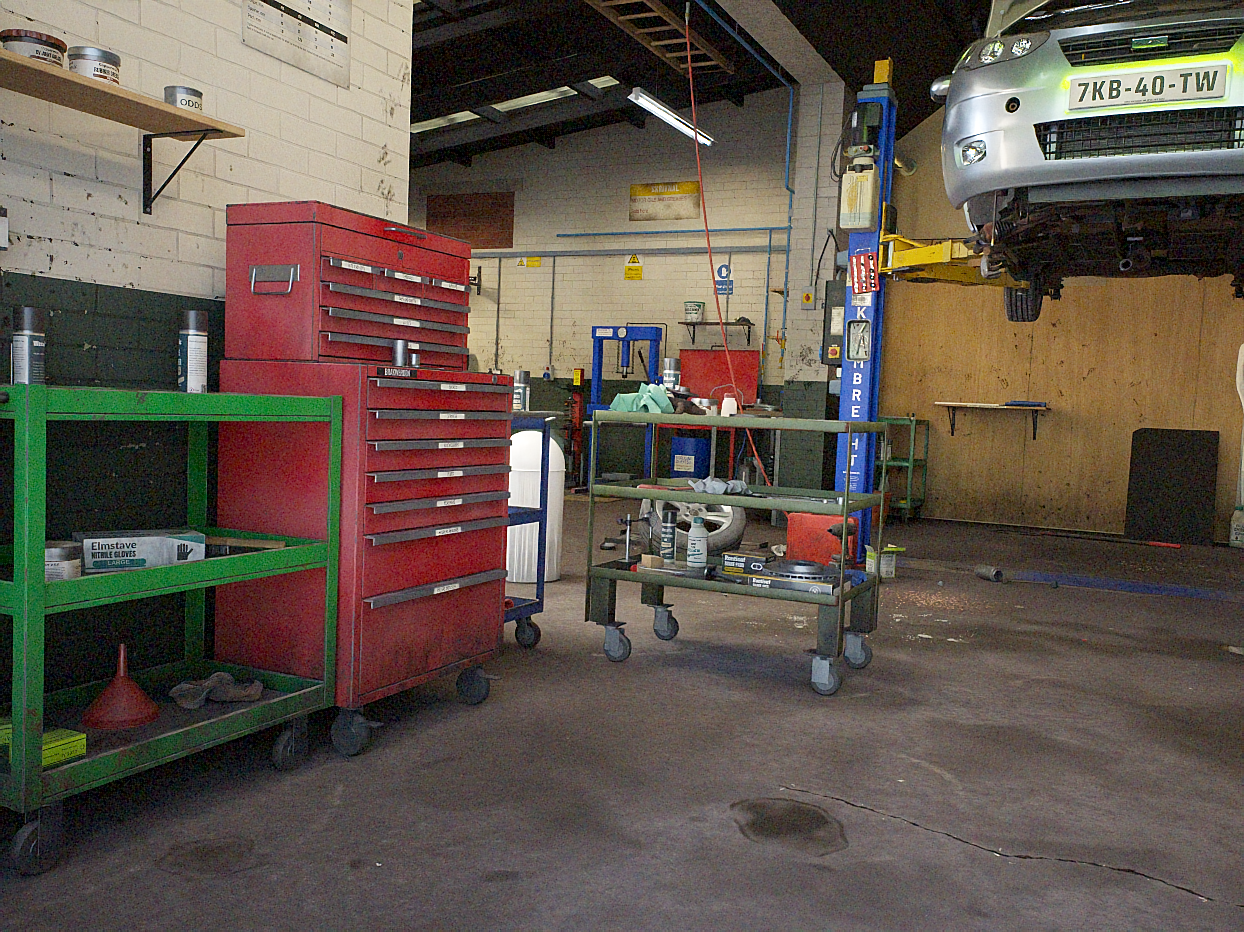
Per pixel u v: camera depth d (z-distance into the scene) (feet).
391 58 11.077
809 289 26.478
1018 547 25.139
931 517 31.269
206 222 9.094
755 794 8.365
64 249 7.956
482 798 8.040
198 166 8.984
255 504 8.907
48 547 6.614
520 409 12.599
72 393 6.340
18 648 6.206
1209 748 10.139
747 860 7.150
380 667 8.860
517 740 9.423
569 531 24.469
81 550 6.776
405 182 11.404
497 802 7.973
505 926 6.128
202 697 8.267
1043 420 29.799
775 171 32.845
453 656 9.797
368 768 8.580
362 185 10.803
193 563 7.220
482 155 37.333
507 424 10.347
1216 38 13.253
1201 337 28.086
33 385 6.107
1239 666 13.670
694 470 32.501
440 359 10.168
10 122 7.540
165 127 8.213
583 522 26.388
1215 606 18.129
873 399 21.985
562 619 14.662
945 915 6.508
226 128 8.216
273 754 8.321
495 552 10.311
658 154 34.485
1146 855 7.565
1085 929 6.426
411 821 7.560
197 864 6.770
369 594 8.668
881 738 9.946
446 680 11.296
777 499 11.307
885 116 20.950
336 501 8.421
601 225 35.469
